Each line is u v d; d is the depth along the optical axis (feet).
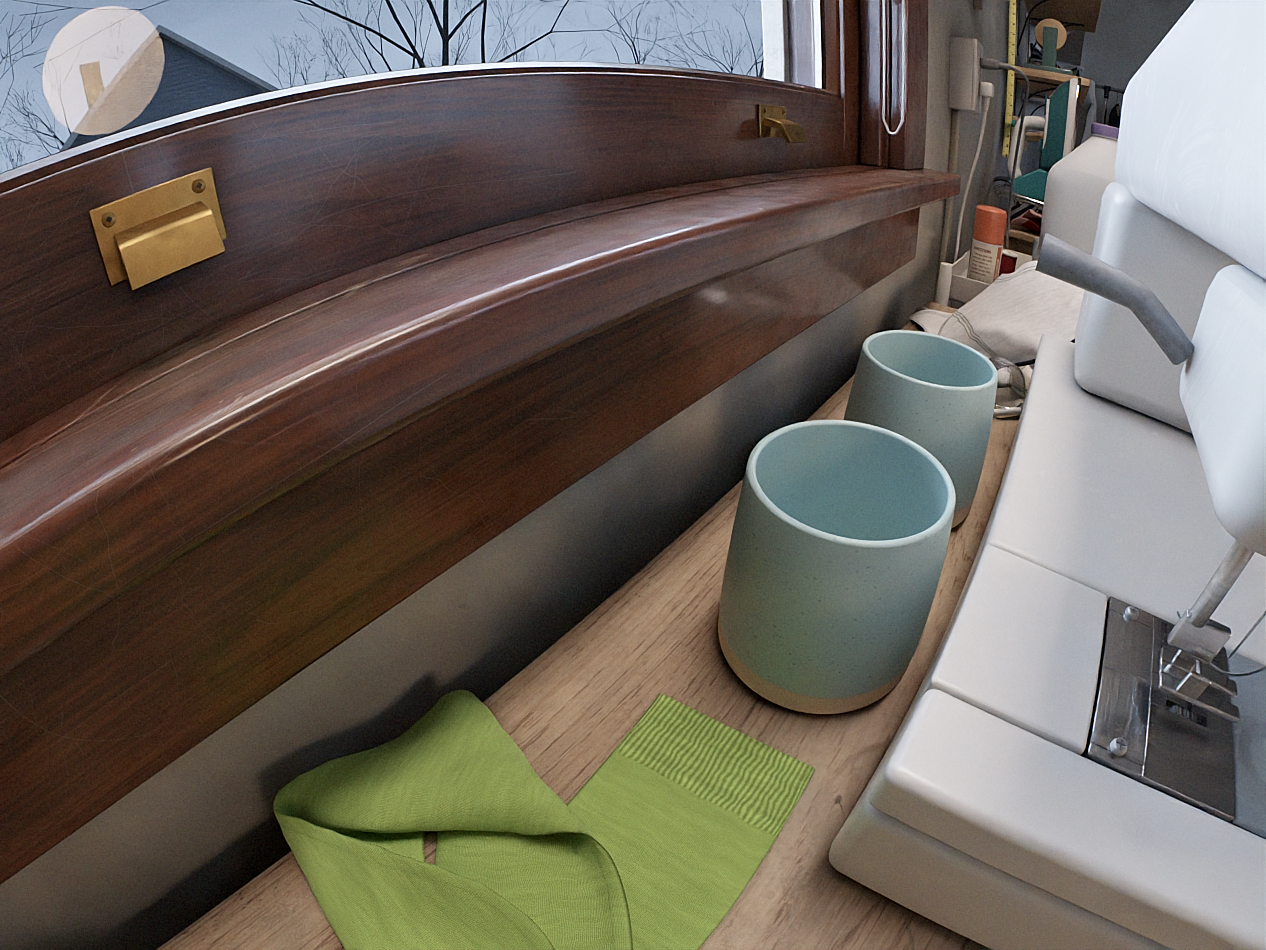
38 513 0.249
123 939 0.481
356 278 0.602
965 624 0.509
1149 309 0.324
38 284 0.356
